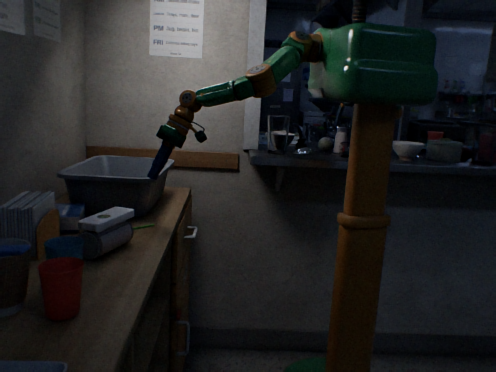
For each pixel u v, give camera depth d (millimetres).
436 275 2005
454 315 2047
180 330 1558
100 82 1795
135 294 859
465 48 7887
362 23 1132
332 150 1983
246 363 1935
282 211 1925
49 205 1090
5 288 739
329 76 1216
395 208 1937
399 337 2051
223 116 1837
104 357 657
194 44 1776
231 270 1971
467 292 2027
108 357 657
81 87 1748
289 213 1927
